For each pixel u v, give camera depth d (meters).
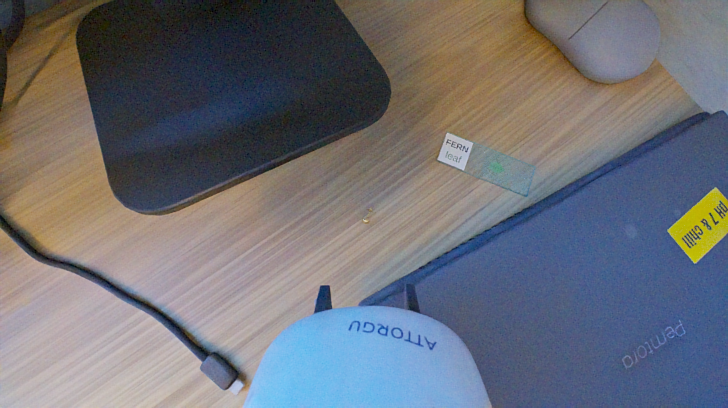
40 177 0.199
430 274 0.185
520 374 0.177
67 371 0.180
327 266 0.202
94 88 0.201
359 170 0.216
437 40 0.240
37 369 0.179
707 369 0.185
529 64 0.242
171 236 0.198
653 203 0.202
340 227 0.207
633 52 0.213
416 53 0.236
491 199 0.219
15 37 0.198
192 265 0.196
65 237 0.194
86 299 0.188
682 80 0.270
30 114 0.206
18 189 0.197
